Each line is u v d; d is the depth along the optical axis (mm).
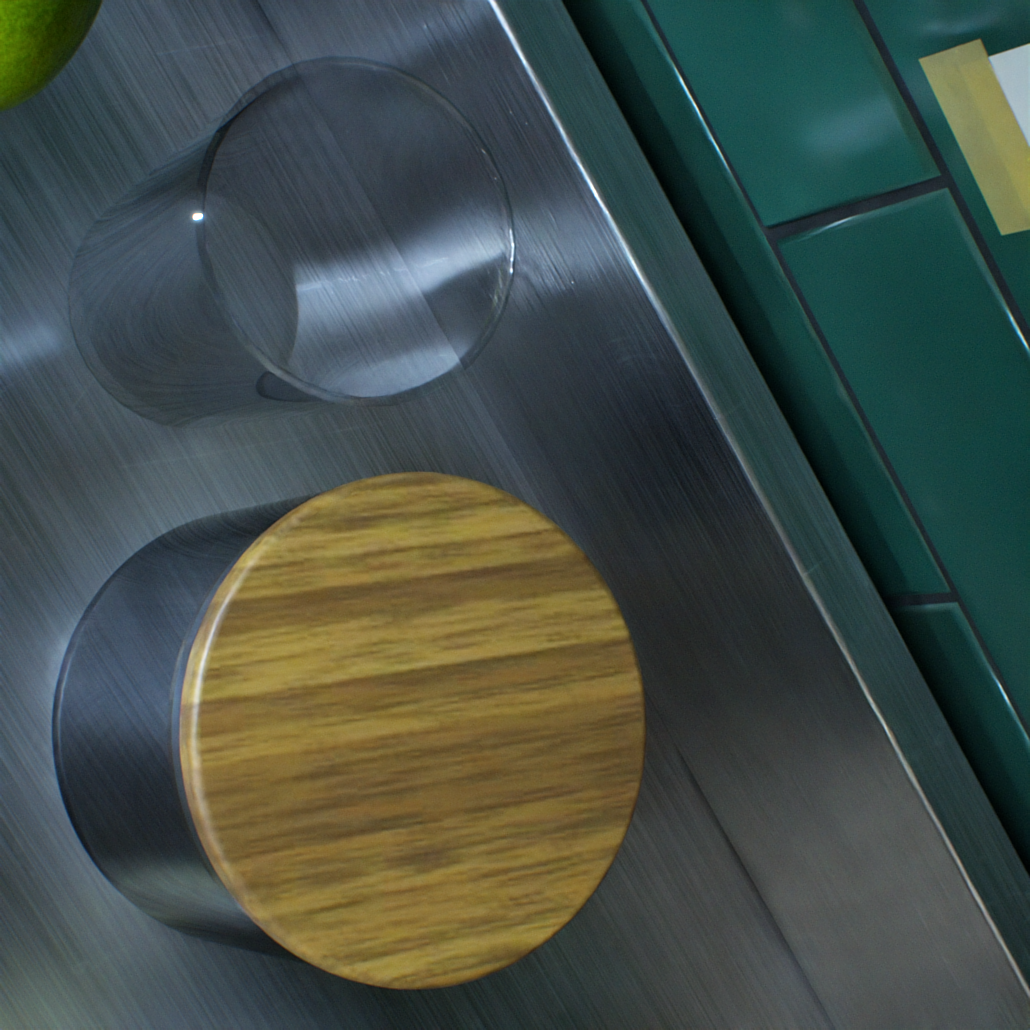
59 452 564
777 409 547
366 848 487
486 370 610
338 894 483
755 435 543
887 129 484
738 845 646
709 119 527
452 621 501
